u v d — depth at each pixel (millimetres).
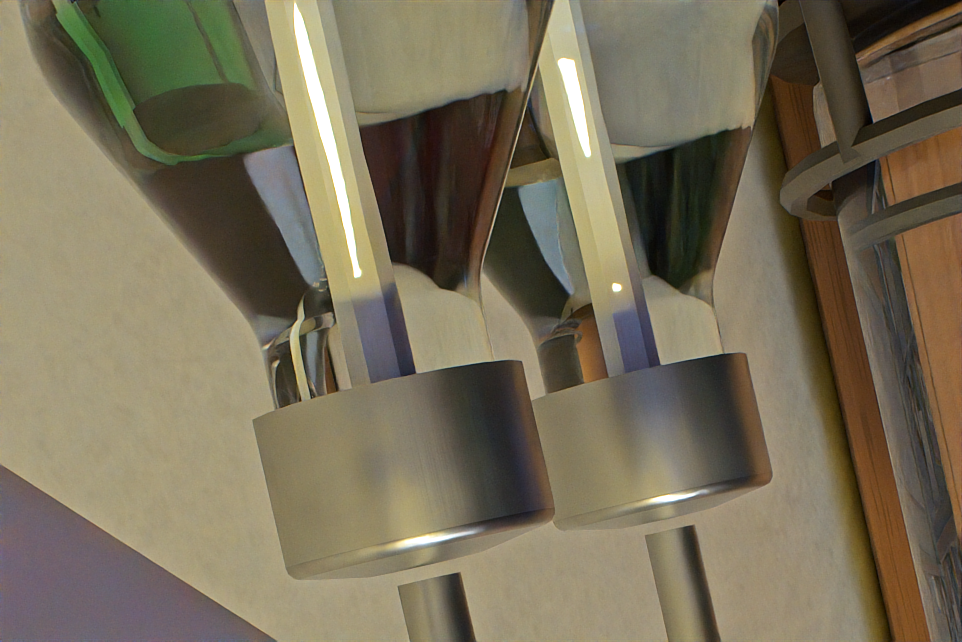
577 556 659
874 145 506
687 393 426
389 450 341
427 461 341
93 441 473
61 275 474
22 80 475
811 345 866
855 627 850
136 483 483
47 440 460
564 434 432
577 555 659
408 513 341
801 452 835
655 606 699
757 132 858
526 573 629
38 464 456
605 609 668
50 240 473
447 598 356
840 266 826
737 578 760
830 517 849
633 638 681
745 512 777
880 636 873
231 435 517
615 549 682
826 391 871
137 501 482
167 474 493
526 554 632
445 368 343
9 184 465
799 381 848
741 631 755
